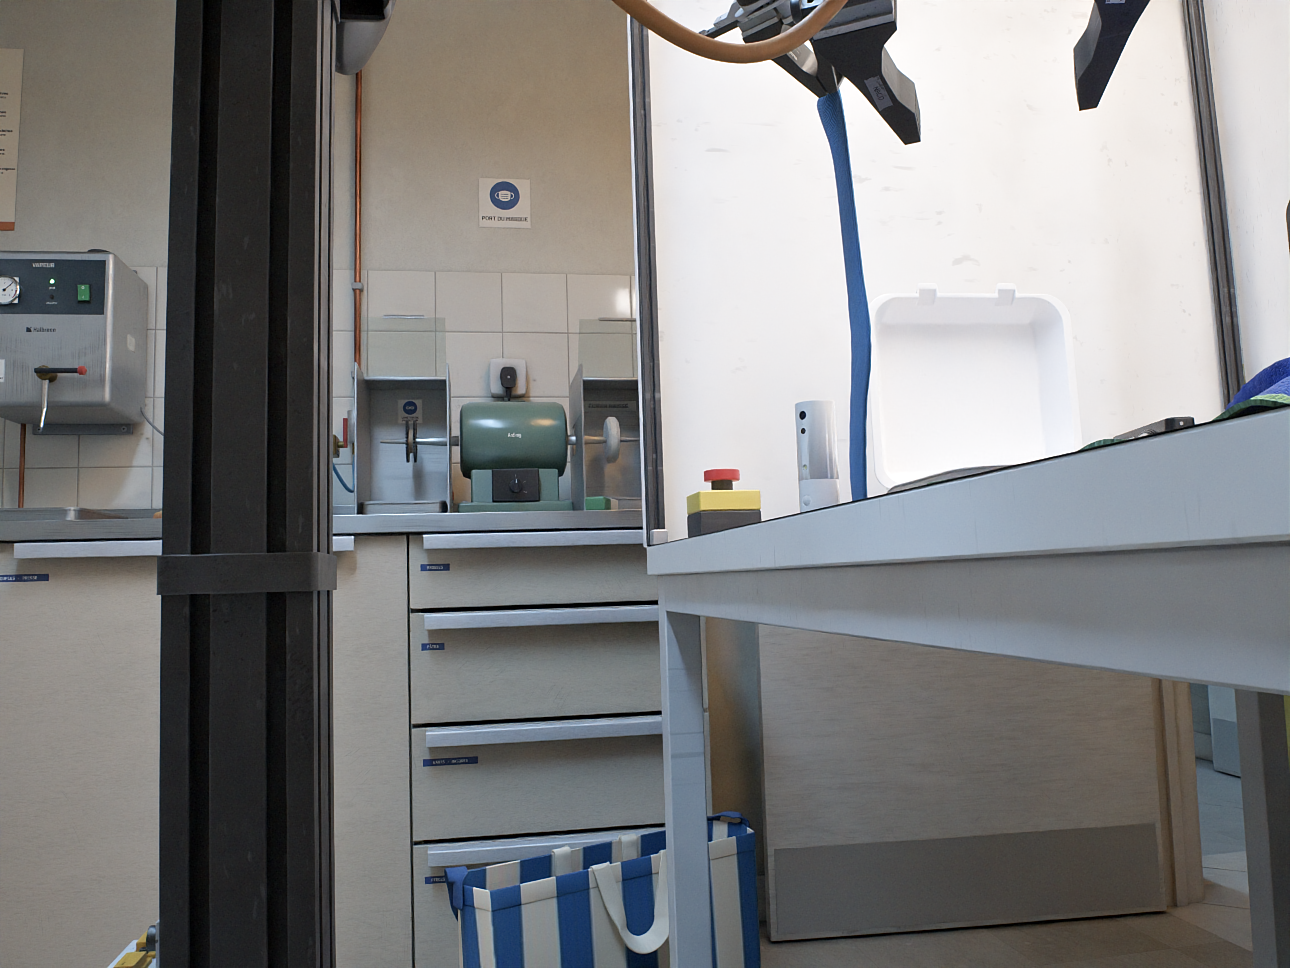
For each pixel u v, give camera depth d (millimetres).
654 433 1174
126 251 2132
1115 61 479
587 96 2352
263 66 426
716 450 1213
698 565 901
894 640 504
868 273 1278
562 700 1672
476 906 1221
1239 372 1318
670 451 1211
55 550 1527
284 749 407
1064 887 2125
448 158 2277
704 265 1238
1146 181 1376
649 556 1155
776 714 2112
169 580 396
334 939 446
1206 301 1358
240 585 400
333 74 485
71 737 1534
